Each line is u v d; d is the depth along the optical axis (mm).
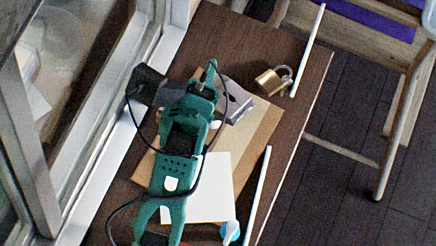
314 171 2229
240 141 1397
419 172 2250
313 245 2135
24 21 667
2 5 606
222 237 1297
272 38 1495
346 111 2317
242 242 1322
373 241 2151
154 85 1060
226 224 1303
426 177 2244
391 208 2197
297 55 1483
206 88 1118
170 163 1034
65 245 1285
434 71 2397
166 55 1450
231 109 1327
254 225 1337
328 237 2148
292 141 1408
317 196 2197
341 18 1819
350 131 2290
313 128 2286
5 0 608
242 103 1333
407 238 2161
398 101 2047
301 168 2230
